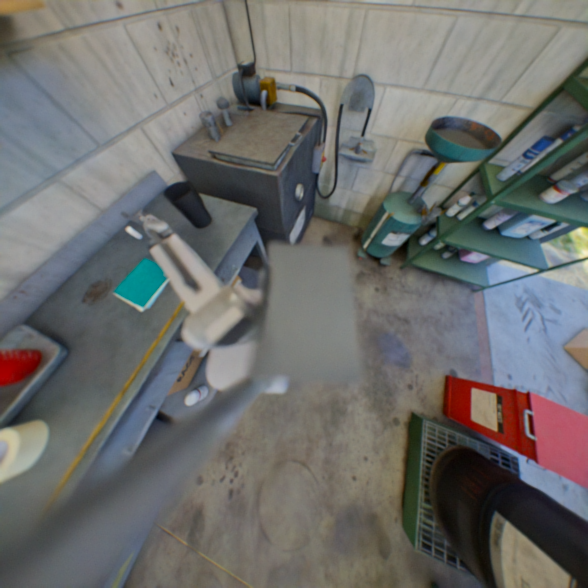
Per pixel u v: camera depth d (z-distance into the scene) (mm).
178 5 630
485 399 920
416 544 784
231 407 194
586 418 707
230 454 1044
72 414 422
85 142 537
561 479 972
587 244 1753
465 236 1159
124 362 477
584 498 934
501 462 977
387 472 1003
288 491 970
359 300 1492
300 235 1566
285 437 1082
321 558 856
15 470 353
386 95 872
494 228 1194
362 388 1201
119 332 514
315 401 1169
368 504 943
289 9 733
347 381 170
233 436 1084
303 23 754
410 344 1329
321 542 881
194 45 731
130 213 717
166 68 668
